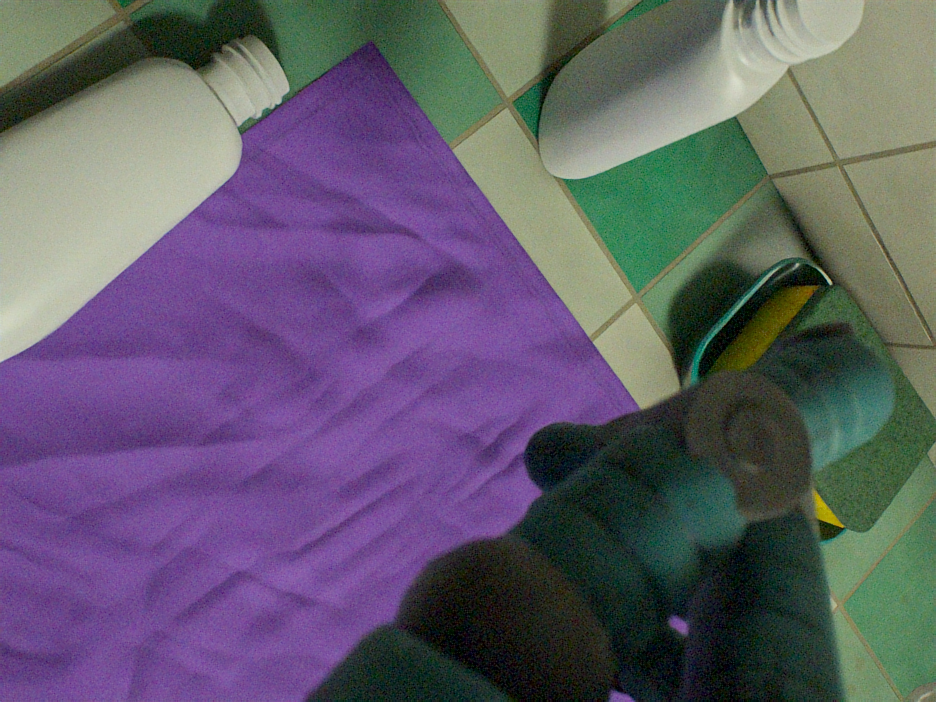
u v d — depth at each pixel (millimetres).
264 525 278
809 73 294
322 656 289
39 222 223
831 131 304
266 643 281
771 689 73
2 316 223
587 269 320
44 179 223
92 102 230
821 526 352
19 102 243
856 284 352
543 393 315
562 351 317
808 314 305
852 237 334
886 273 333
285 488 280
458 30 293
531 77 305
